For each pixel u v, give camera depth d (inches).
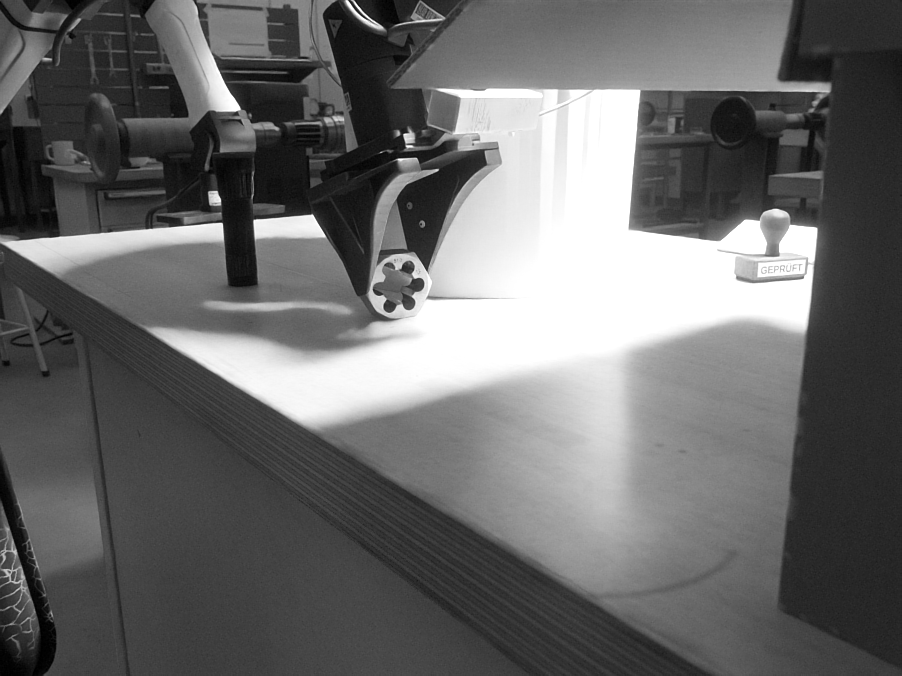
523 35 15.45
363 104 23.81
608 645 10.91
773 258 30.85
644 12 16.05
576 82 18.41
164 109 153.15
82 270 34.68
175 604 33.91
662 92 348.39
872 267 9.08
